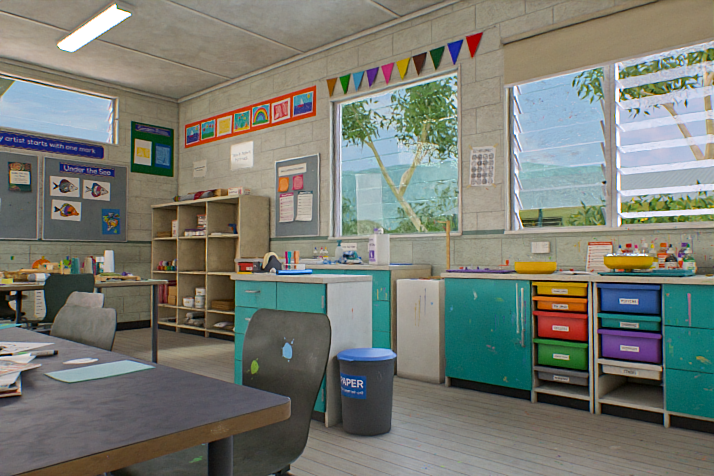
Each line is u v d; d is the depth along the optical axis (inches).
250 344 60.98
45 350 48.00
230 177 244.74
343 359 102.54
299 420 53.93
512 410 119.65
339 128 203.82
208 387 36.31
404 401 127.20
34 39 198.92
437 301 145.19
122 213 252.25
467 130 164.02
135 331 248.08
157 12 177.09
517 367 127.69
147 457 25.88
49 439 25.95
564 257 143.64
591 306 117.52
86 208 240.20
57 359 46.34
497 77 157.79
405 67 179.49
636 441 99.46
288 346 57.60
